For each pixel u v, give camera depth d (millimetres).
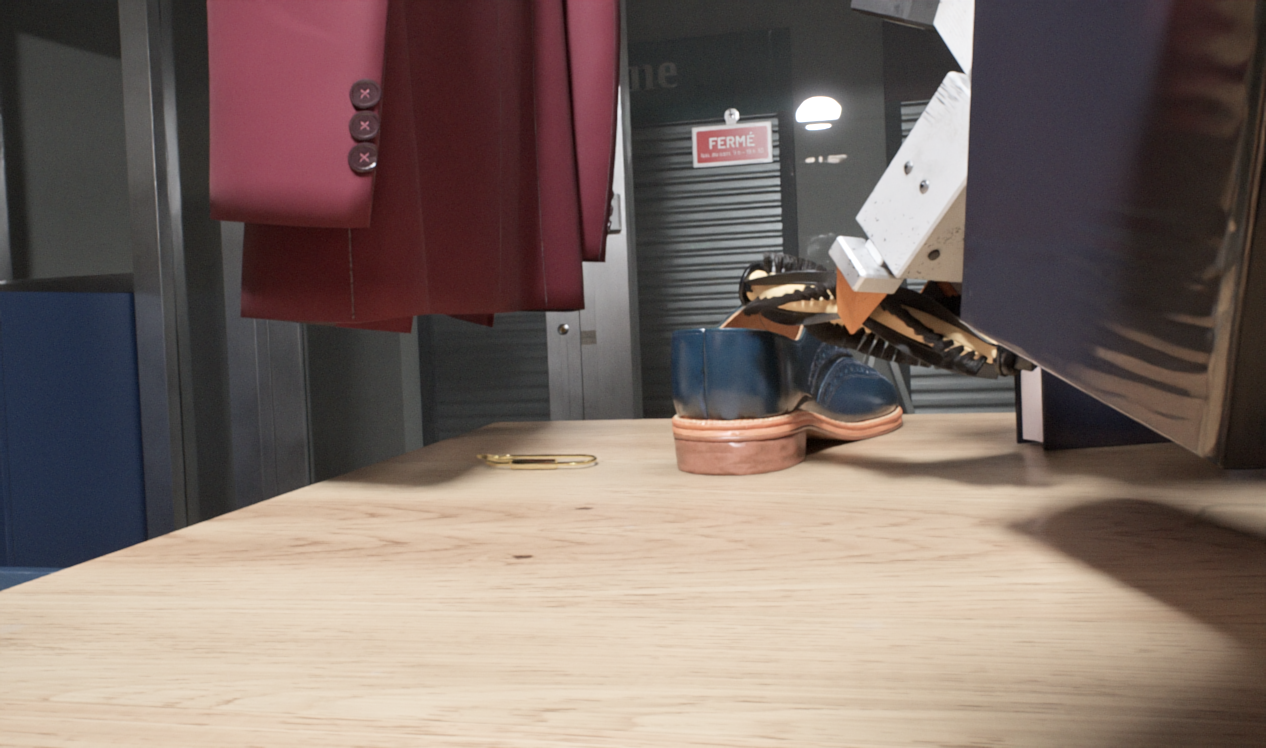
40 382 2646
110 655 309
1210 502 460
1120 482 516
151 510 3007
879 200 469
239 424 2930
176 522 3000
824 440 721
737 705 249
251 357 2913
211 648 311
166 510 2995
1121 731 225
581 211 892
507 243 714
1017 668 266
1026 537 408
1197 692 245
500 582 374
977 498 491
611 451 712
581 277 861
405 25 547
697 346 591
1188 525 417
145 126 2963
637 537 438
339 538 462
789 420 601
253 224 543
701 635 303
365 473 658
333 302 515
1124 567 358
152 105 2961
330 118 465
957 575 357
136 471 2988
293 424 2894
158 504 3000
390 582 380
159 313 2976
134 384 2993
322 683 277
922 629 300
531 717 247
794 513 474
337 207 467
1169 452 604
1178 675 256
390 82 520
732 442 584
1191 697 242
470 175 653
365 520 502
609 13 893
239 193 489
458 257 644
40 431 2640
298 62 470
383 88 518
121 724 254
